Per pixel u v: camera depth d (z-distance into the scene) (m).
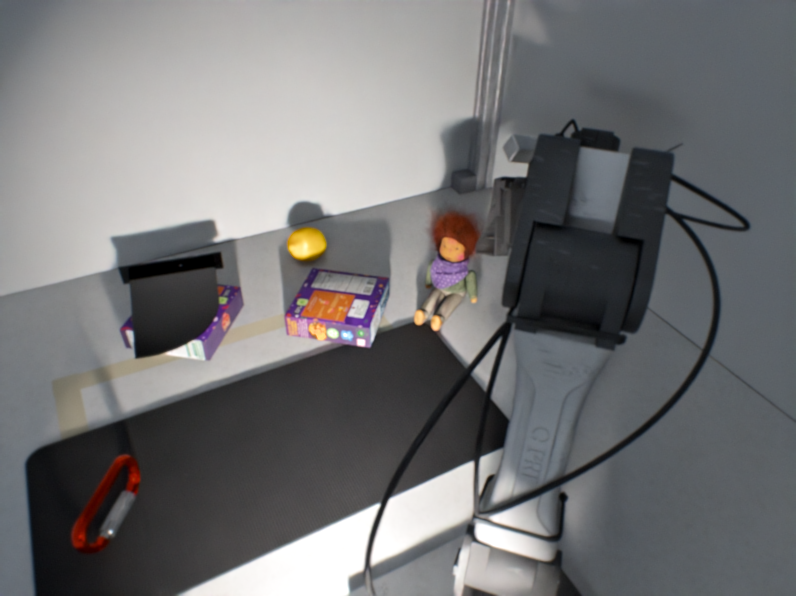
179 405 0.809
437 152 1.230
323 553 0.661
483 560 0.499
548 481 0.458
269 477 0.727
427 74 1.117
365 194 1.204
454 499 0.716
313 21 0.965
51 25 0.808
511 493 0.472
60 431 0.776
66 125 0.883
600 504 0.717
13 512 0.689
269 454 0.752
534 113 1.113
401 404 0.820
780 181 0.748
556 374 0.421
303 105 1.037
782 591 0.644
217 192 1.052
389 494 0.384
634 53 0.883
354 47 1.022
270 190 1.099
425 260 1.087
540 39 1.045
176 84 0.922
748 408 0.839
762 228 0.786
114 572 0.634
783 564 0.667
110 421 0.791
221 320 0.899
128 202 0.989
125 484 0.715
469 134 1.243
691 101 0.824
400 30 1.044
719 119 0.795
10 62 0.809
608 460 0.765
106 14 0.829
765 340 0.828
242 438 0.770
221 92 0.960
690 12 0.789
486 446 0.771
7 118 0.844
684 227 0.493
